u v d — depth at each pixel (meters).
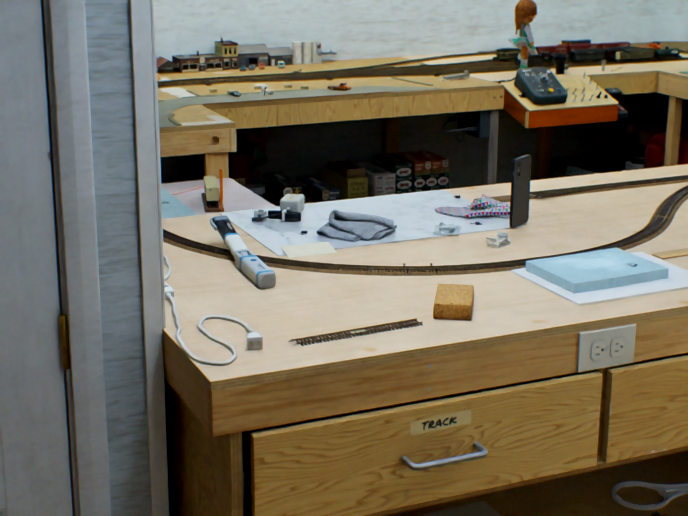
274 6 4.974
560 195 2.899
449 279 2.279
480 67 4.889
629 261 2.313
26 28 1.815
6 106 1.833
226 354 1.909
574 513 2.538
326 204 2.800
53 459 2.008
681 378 2.160
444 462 1.946
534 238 2.548
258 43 4.987
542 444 2.070
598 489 2.674
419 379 1.954
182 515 2.155
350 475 1.929
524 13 4.668
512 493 2.655
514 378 2.031
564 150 5.756
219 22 4.898
